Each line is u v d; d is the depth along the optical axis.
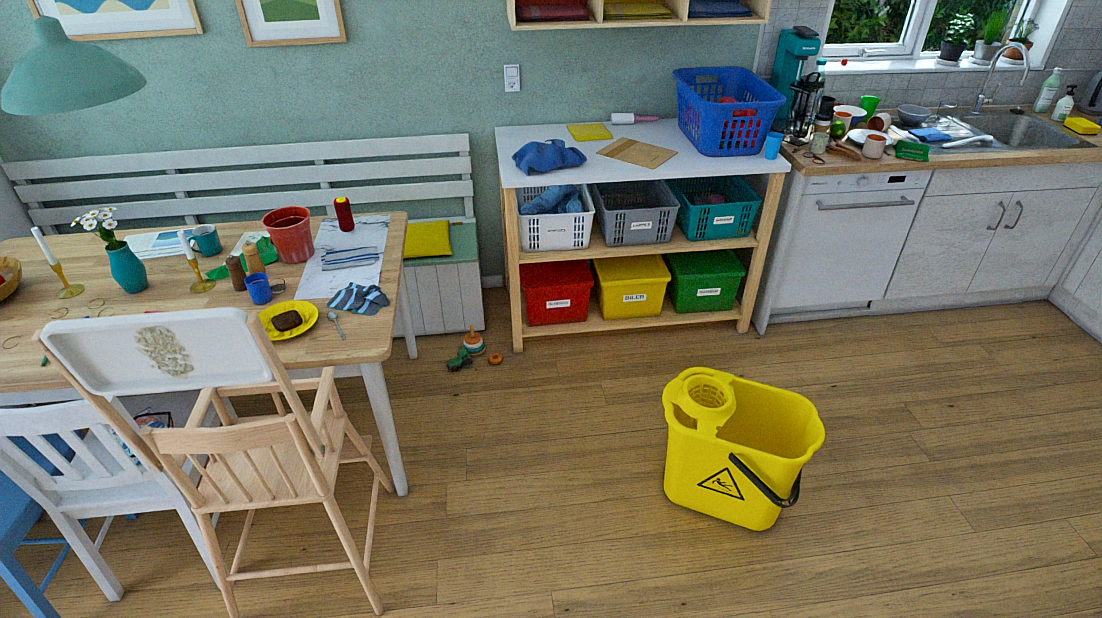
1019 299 3.206
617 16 2.372
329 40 2.481
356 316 1.930
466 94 2.708
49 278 2.112
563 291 2.778
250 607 1.921
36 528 2.141
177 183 2.716
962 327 3.047
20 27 2.313
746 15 2.425
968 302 3.168
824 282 2.883
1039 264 2.982
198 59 2.476
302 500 1.607
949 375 2.767
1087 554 2.042
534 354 2.899
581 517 2.189
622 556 2.066
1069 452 2.400
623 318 2.933
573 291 2.787
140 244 2.280
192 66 2.489
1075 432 2.484
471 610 1.919
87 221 1.846
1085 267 2.932
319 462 1.705
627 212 2.568
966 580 1.979
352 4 2.432
